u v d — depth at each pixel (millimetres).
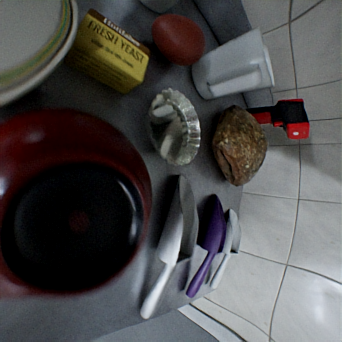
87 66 101
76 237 53
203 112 252
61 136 54
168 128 187
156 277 181
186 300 242
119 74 109
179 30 129
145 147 163
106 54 91
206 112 260
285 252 323
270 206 411
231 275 390
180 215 160
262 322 265
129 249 65
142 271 164
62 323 93
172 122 192
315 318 223
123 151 77
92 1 104
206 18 263
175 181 202
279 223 371
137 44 109
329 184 309
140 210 68
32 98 85
